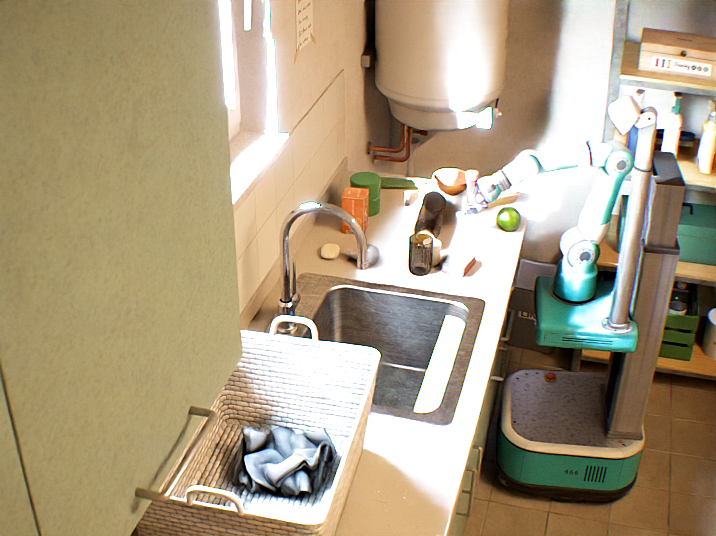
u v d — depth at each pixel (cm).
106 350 99.1
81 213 90.1
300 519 183.8
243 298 238.7
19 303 82.2
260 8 231.2
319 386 199.4
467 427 203.8
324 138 287.9
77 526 98.3
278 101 245.0
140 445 110.6
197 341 122.8
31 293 83.8
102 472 102.1
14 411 83.8
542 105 352.0
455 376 218.9
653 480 308.0
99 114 90.5
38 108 80.4
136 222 101.4
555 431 298.1
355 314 258.3
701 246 322.4
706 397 342.0
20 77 77.2
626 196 341.3
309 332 241.7
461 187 291.7
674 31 305.3
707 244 321.2
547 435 296.8
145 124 100.0
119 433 104.8
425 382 224.7
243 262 234.8
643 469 313.1
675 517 292.3
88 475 99.1
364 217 276.1
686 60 291.6
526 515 300.8
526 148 363.2
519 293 365.1
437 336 251.8
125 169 97.2
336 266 264.7
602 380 318.0
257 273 246.1
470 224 280.4
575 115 348.8
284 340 197.4
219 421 207.8
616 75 296.7
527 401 312.0
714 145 302.0
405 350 257.5
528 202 290.2
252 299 243.8
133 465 109.5
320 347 195.3
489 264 260.5
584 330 269.8
